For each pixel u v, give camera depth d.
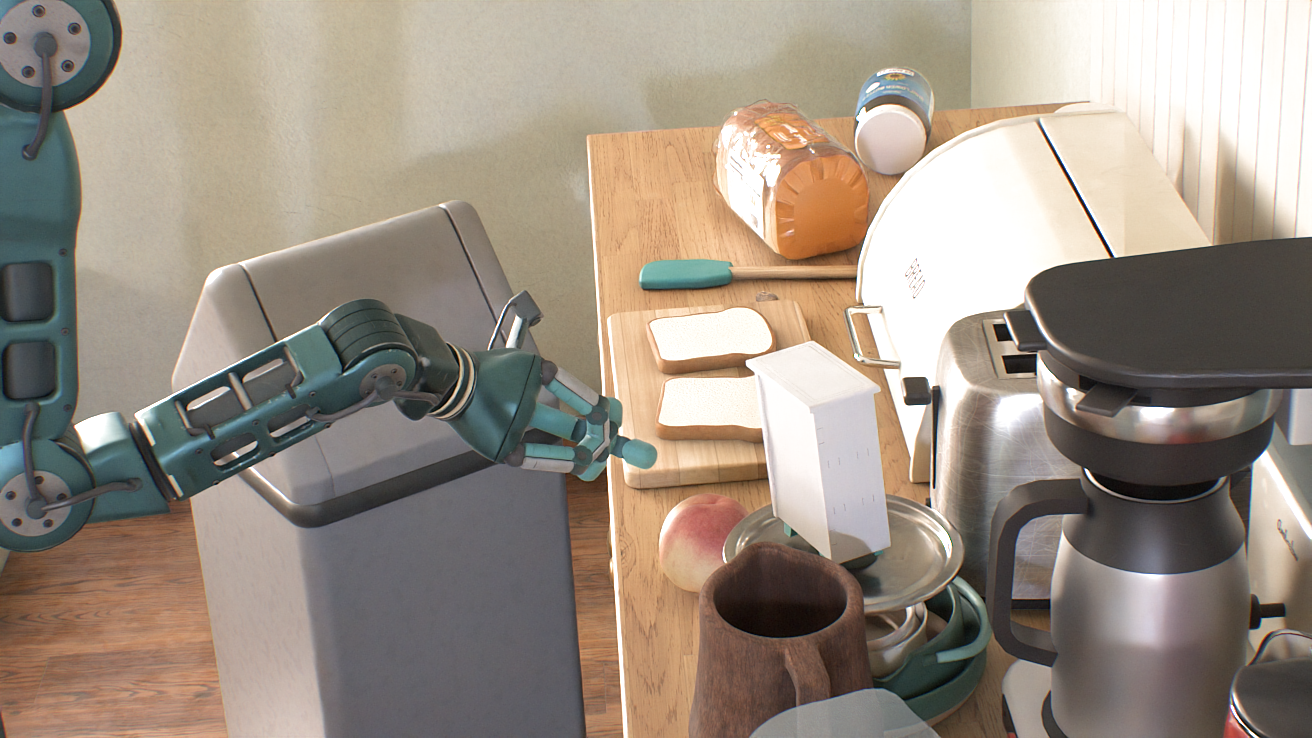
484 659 2.874
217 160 3.781
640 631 1.856
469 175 3.813
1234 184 2.225
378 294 2.758
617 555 1.962
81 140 3.756
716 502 1.889
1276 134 2.075
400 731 2.839
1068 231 2.061
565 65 3.741
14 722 3.422
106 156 3.769
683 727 1.737
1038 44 3.196
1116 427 1.474
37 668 3.547
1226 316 1.497
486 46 3.721
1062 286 1.551
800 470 1.693
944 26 3.743
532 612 2.891
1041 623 1.835
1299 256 1.573
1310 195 1.989
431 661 2.829
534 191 3.830
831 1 3.716
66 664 3.552
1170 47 2.431
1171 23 2.420
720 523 1.860
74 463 1.716
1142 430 1.467
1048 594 1.834
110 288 3.868
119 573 3.783
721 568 1.589
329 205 3.823
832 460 1.653
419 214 2.822
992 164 2.230
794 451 1.694
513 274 3.891
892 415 2.157
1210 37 2.273
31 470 1.692
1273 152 2.088
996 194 2.171
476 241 2.831
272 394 1.776
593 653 3.501
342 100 3.748
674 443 2.093
